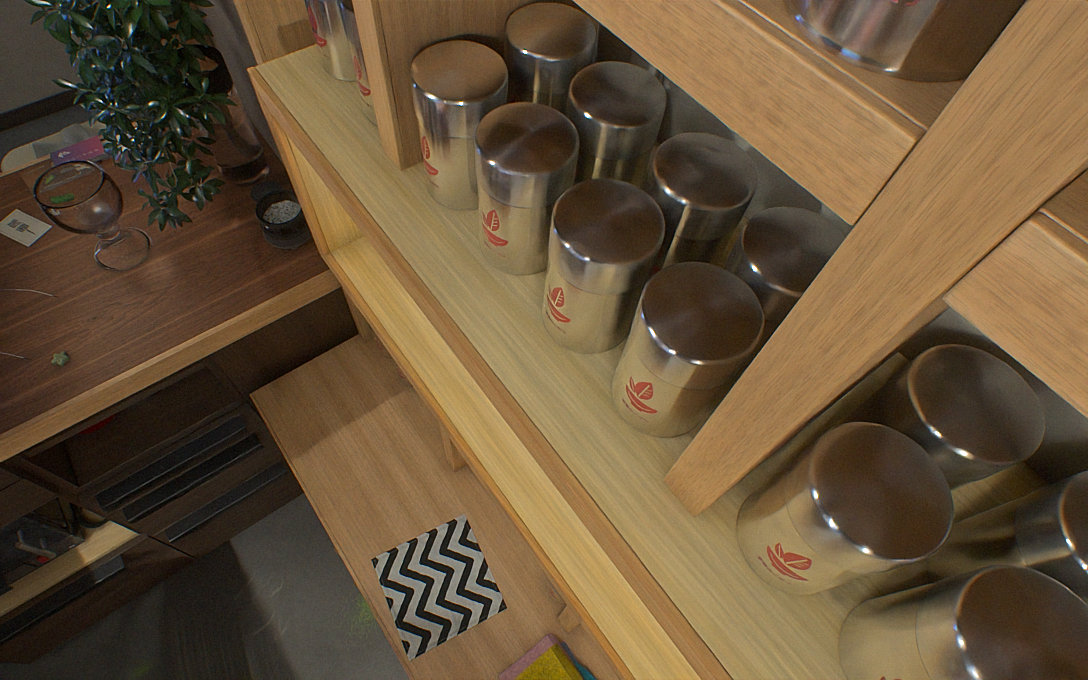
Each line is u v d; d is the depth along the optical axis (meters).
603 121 0.397
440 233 0.480
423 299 0.450
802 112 0.175
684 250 0.400
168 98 0.811
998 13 0.148
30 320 1.052
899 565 0.274
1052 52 0.121
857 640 0.327
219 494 1.510
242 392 1.267
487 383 0.420
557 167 0.376
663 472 0.391
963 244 0.155
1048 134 0.129
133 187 1.207
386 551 1.112
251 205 1.196
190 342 1.043
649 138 0.416
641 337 0.333
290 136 0.554
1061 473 0.388
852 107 0.162
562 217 0.355
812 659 0.342
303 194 0.677
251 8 0.684
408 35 0.419
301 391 1.260
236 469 1.473
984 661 0.248
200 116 0.860
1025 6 0.121
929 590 0.287
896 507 0.278
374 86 0.456
